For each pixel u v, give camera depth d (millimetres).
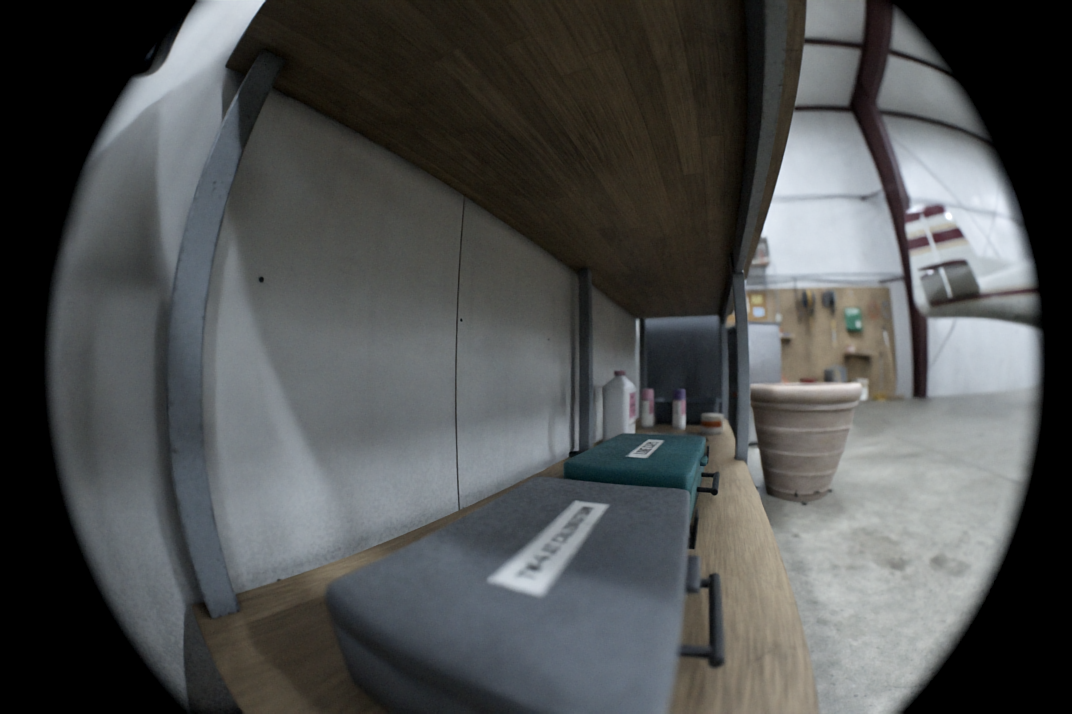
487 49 302
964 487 594
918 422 1915
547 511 369
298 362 379
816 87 4215
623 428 1225
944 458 948
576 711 103
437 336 626
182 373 202
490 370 776
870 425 2176
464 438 686
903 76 2587
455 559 251
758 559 368
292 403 369
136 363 186
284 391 359
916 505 662
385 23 236
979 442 926
